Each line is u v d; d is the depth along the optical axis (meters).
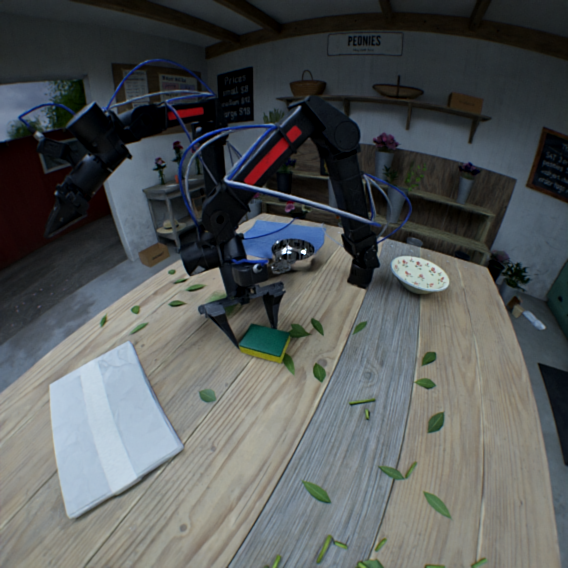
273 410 0.322
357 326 0.464
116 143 0.273
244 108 2.480
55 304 1.773
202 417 0.304
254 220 0.966
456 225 2.170
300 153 2.557
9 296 1.828
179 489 0.216
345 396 0.341
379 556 0.156
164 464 0.239
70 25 0.807
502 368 0.357
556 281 1.733
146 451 0.240
